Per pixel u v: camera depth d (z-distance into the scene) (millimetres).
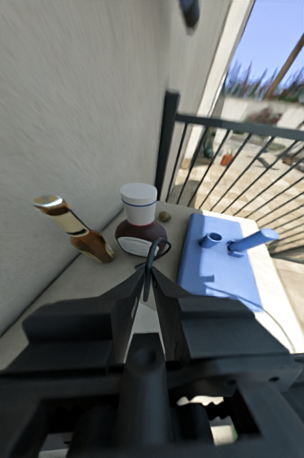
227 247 305
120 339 51
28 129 132
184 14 247
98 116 207
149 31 242
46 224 192
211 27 644
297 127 5472
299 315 964
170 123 484
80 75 158
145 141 415
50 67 129
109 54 184
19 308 203
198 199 2138
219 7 644
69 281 248
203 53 691
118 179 344
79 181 220
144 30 230
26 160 140
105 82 195
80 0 132
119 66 208
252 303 216
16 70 110
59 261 249
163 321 65
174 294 62
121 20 182
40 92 129
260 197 2458
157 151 579
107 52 180
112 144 266
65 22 127
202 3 426
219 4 623
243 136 6091
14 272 174
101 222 345
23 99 120
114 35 180
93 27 152
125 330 58
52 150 161
